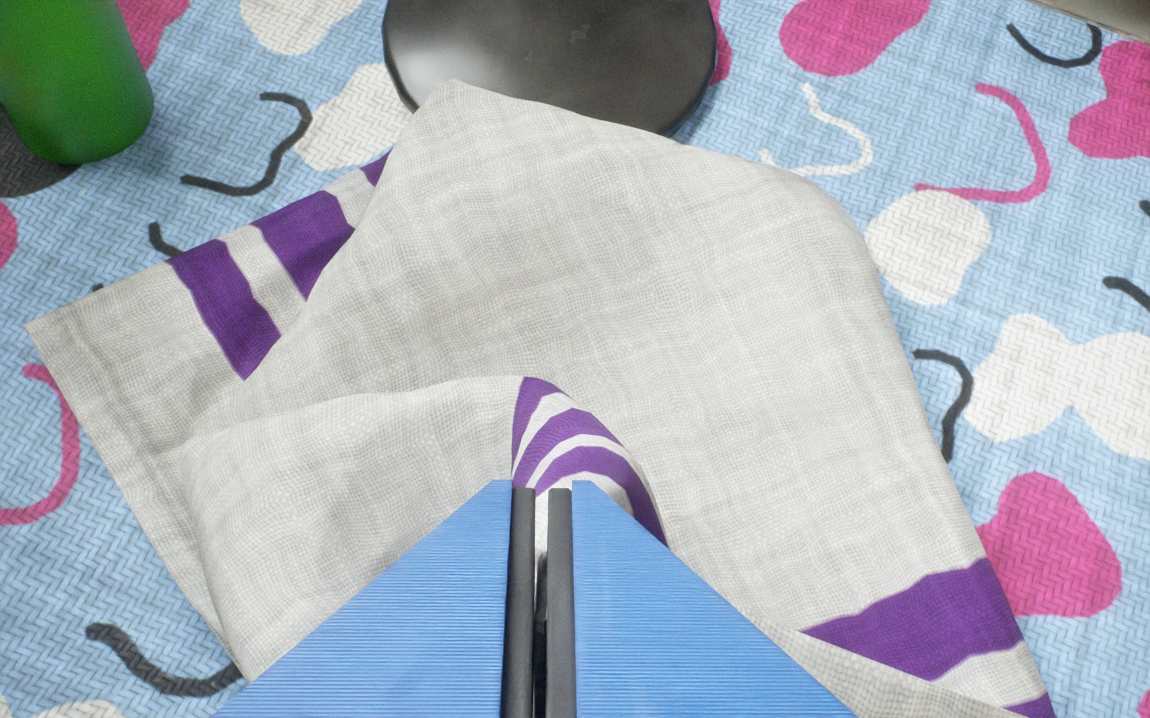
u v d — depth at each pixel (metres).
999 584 0.230
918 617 0.227
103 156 0.268
